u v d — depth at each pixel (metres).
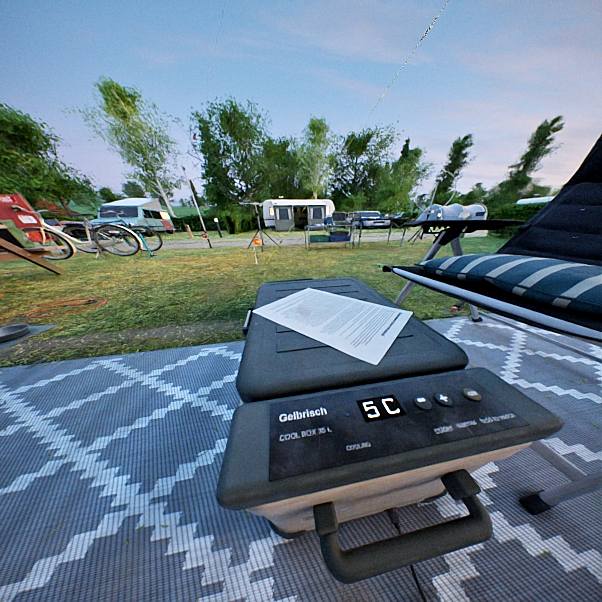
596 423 0.502
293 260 2.778
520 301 0.338
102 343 0.891
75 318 1.165
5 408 0.587
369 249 3.665
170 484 0.404
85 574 0.302
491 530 0.187
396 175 34.621
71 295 1.573
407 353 0.281
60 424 0.534
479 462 0.202
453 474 0.219
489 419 0.185
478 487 0.208
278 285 0.603
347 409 0.199
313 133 15.628
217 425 0.522
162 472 0.424
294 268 2.265
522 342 0.834
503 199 36.538
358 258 2.822
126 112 12.819
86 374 0.716
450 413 0.192
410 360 0.264
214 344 0.875
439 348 0.290
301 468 0.152
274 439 0.173
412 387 0.223
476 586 0.284
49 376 0.710
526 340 0.847
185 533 0.341
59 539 0.337
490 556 0.309
